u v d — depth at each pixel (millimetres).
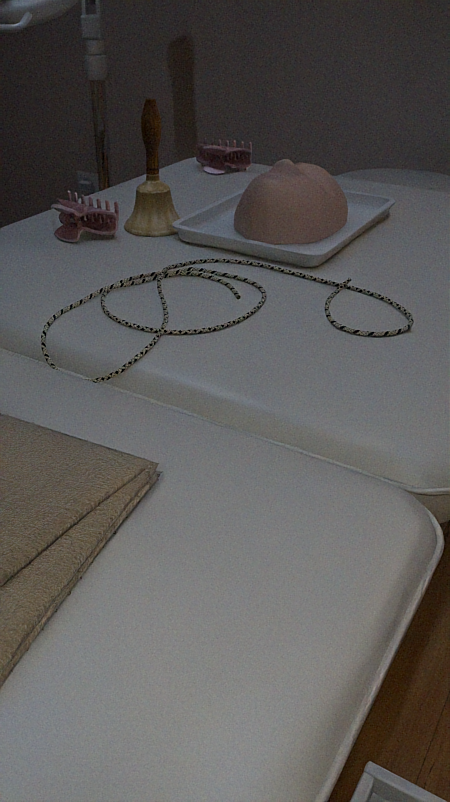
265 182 868
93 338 685
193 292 772
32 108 2184
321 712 355
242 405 597
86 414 568
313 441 566
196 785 317
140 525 457
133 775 319
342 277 812
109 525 438
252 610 400
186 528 455
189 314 726
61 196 2287
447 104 1583
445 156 1634
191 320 714
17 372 627
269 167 1239
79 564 410
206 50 1812
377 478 521
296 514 469
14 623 372
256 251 856
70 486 457
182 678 362
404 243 910
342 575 425
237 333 691
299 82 1728
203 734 337
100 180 1697
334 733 353
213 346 668
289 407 585
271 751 333
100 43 1543
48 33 2031
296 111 1765
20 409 573
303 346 669
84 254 866
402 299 762
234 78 1808
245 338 682
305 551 440
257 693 357
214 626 390
